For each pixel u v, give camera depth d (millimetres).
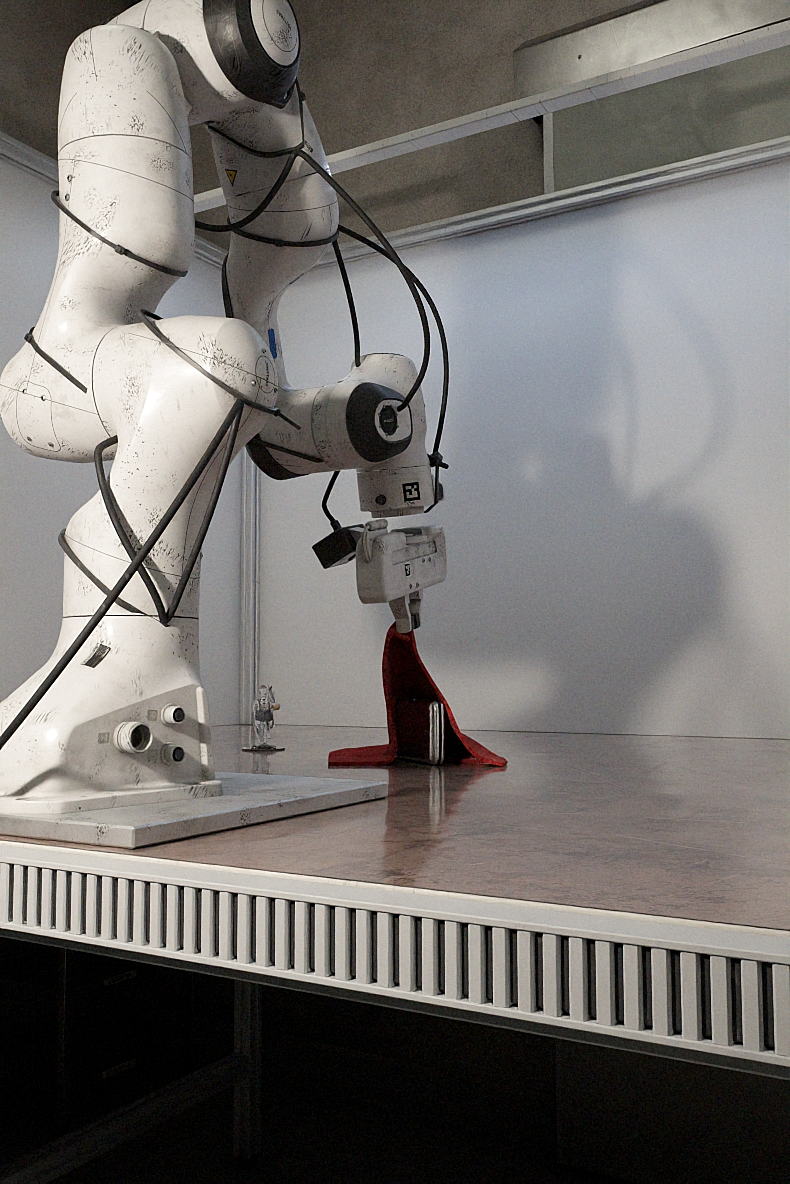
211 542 2159
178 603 840
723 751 1447
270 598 2228
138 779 803
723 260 1794
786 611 1707
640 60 2115
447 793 963
